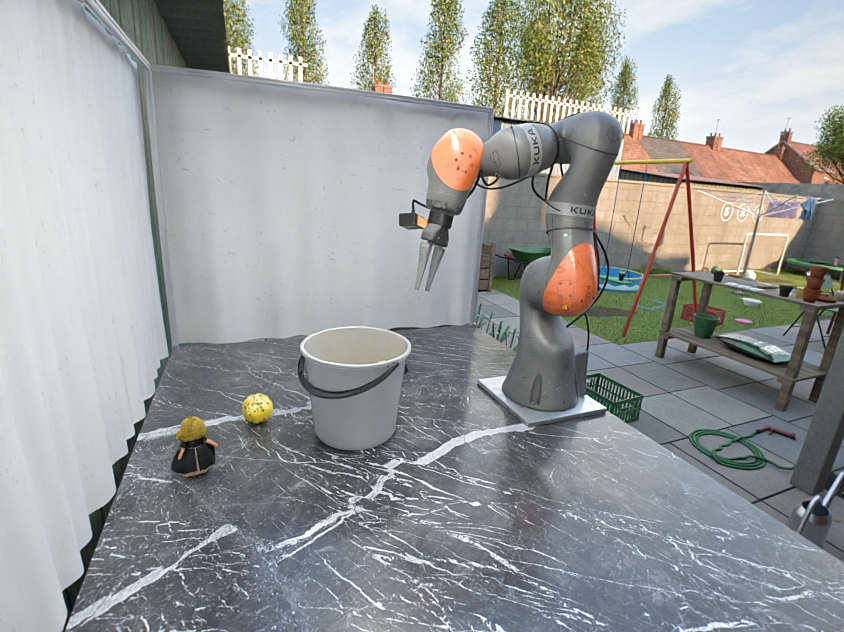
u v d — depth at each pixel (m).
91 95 0.908
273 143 1.577
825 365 3.335
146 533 0.776
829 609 0.689
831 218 10.413
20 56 0.610
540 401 1.273
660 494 0.958
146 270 1.345
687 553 0.797
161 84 1.405
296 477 0.954
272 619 0.637
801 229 10.664
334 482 0.945
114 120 1.061
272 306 1.740
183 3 2.149
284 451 1.043
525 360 1.302
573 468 1.038
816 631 0.651
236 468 0.971
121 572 0.695
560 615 0.668
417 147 1.779
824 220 10.552
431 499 0.910
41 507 0.609
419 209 1.855
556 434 1.182
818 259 10.722
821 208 10.594
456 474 0.995
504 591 0.705
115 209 1.074
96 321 0.884
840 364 2.147
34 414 0.585
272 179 1.607
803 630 0.652
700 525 0.869
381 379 0.977
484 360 1.670
